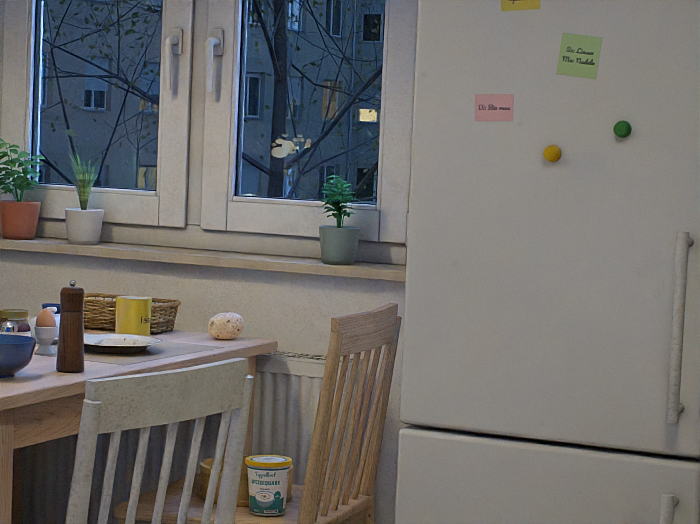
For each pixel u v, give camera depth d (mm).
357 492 3786
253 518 3565
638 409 3208
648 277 3188
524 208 3279
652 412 3198
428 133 3351
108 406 2521
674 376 3116
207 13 4437
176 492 3781
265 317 4278
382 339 3665
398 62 4209
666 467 3192
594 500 3252
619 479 3230
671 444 3186
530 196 3273
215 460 2777
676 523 3190
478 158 3312
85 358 3651
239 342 4035
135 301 3949
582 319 3244
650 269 3186
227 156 4415
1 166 4700
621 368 3218
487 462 3336
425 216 3362
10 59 4670
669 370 3123
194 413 2673
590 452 3254
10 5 4661
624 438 3222
